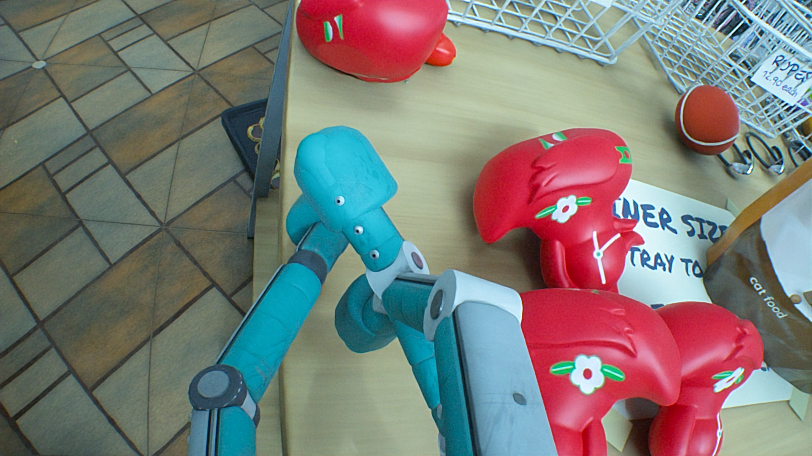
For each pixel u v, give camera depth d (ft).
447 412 0.229
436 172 0.888
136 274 3.013
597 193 0.715
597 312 0.525
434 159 0.903
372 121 0.902
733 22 7.107
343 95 0.913
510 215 0.737
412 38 0.759
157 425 2.562
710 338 0.593
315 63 0.936
